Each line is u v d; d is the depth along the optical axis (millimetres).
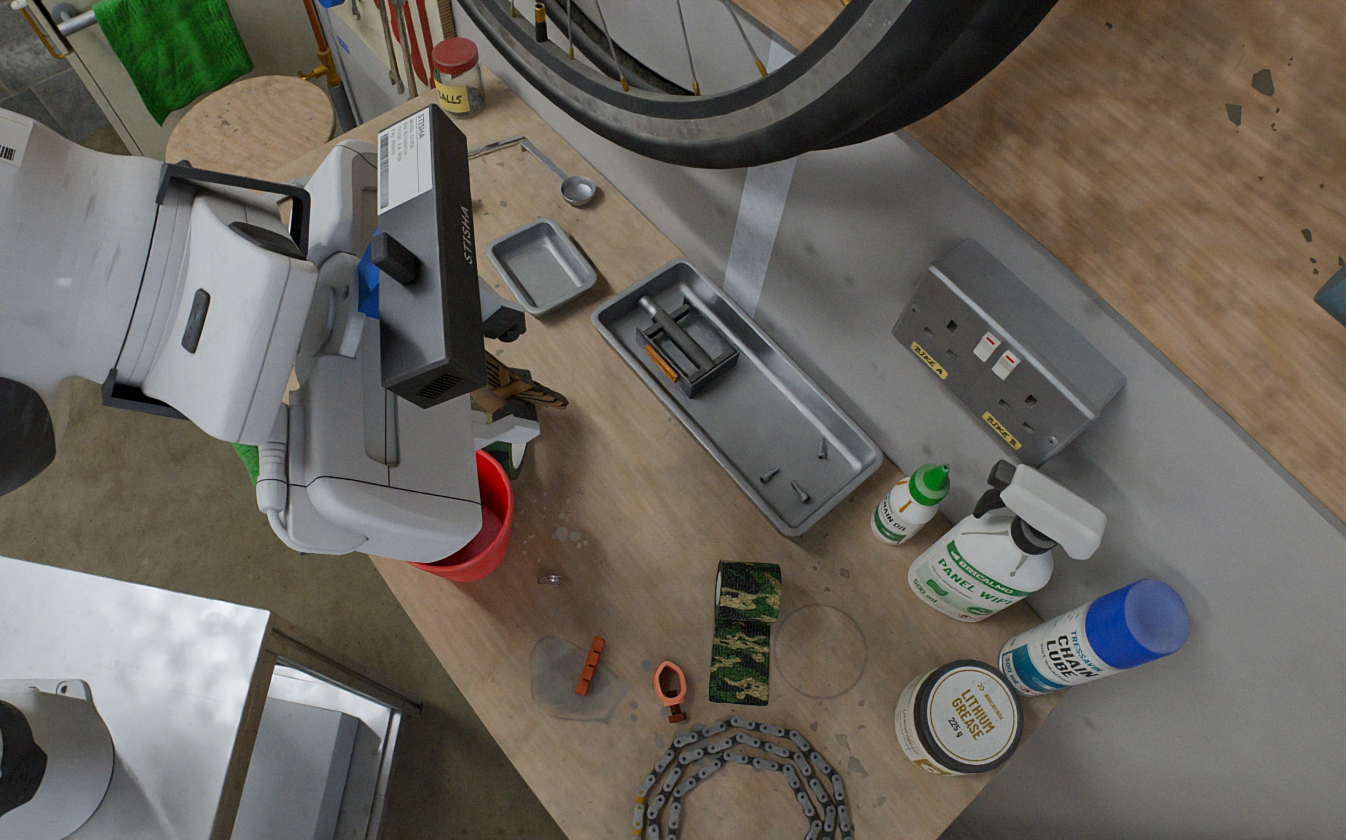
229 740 727
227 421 234
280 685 1321
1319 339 337
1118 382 467
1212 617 511
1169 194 363
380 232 291
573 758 619
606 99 546
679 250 861
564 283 829
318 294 328
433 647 654
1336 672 444
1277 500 419
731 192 718
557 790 607
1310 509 403
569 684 647
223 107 1329
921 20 298
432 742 1432
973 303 486
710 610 682
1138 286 408
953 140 459
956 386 543
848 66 350
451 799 1386
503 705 635
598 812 600
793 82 386
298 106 1333
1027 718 647
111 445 1669
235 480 1650
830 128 381
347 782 1255
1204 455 448
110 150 2093
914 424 693
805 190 630
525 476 731
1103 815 791
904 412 696
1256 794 567
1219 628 511
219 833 705
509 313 403
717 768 614
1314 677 461
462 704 1469
